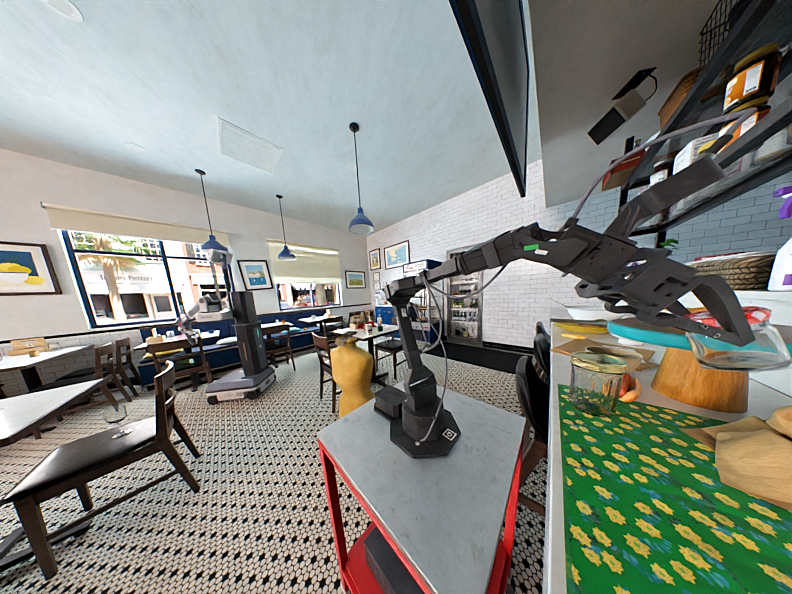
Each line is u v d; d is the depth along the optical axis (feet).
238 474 3.663
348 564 1.891
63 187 6.486
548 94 3.234
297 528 2.734
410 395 1.492
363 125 5.983
